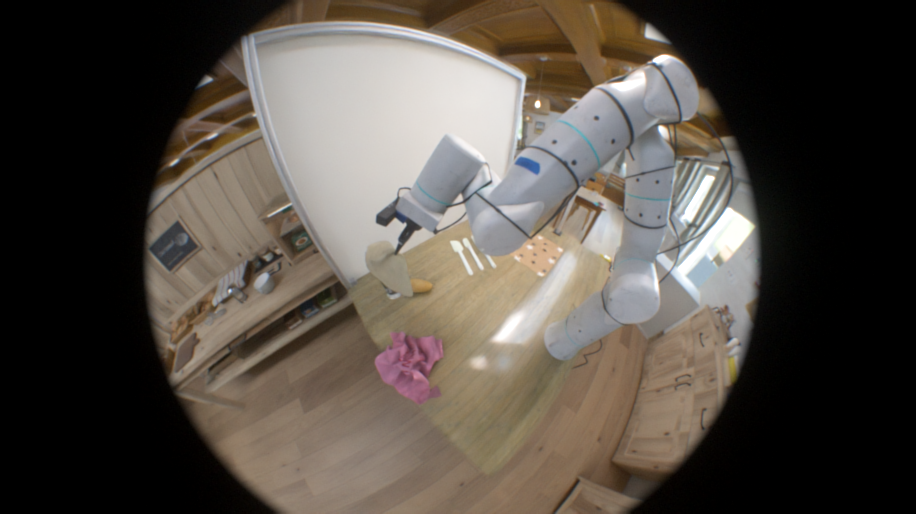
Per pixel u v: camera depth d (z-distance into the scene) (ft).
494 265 2.606
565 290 2.258
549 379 1.411
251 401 2.022
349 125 1.201
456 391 1.393
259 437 1.400
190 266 1.175
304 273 2.450
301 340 3.883
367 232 2.106
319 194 1.396
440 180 0.940
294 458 1.447
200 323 1.189
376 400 3.090
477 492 1.587
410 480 1.773
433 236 3.131
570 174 0.589
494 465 0.845
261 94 0.446
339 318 4.615
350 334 4.283
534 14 1.727
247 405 1.871
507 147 3.082
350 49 0.678
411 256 2.753
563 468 1.696
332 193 1.497
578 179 0.606
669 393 1.368
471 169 0.905
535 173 0.645
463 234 3.194
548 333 1.747
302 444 1.810
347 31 0.507
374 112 1.274
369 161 1.590
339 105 1.008
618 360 3.392
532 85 7.842
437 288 2.308
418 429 2.692
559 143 0.546
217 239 1.666
